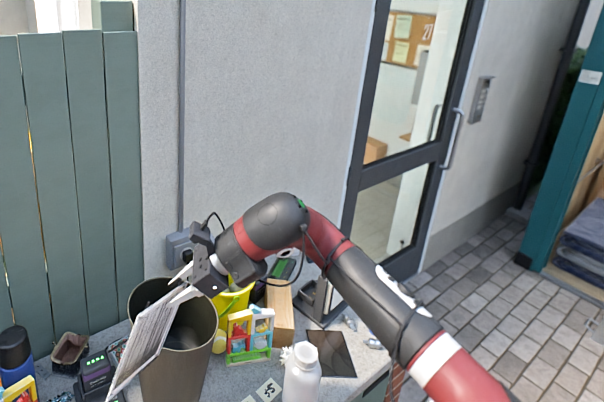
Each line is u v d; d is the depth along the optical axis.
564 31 2.999
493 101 2.597
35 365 1.145
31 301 1.113
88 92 1.033
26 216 1.034
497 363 2.090
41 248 1.084
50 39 0.939
